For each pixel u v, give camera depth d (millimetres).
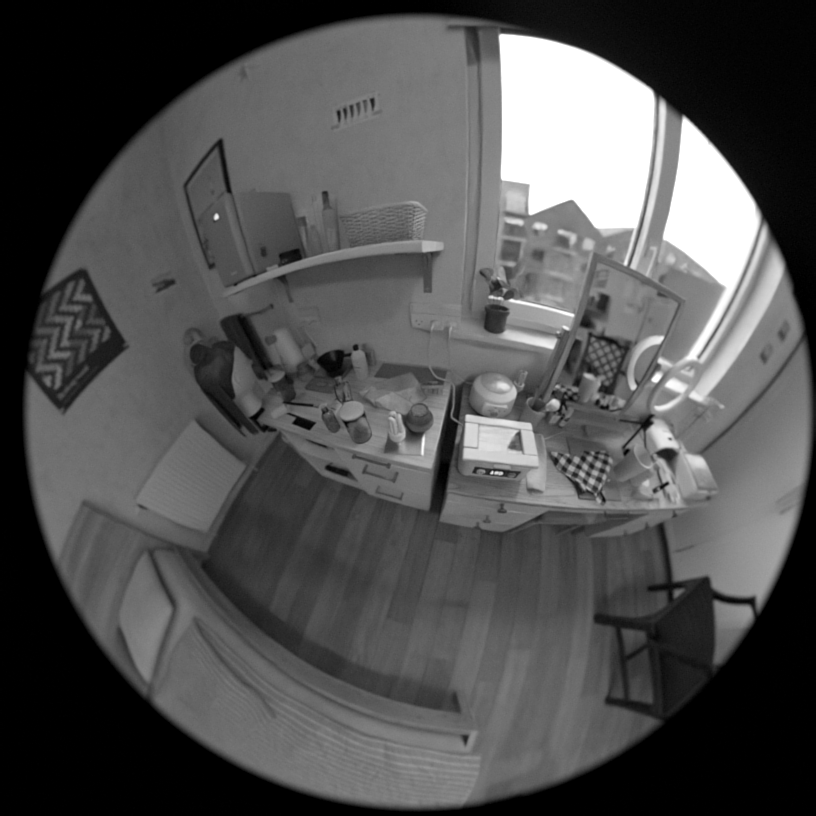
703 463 294
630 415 619
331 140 210
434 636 612
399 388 686
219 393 416
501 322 564
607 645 340
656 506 332
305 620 622
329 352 764
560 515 639
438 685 408
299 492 1183
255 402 576
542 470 485
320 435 552
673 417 478
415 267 509
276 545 909
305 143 205
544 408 504
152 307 375
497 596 734
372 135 207
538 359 620
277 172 268
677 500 299
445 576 842
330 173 296
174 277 433
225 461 968
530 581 760
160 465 503
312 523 1040
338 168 285
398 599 760
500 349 642
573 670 313
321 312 703
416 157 256
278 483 1219
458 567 872
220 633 261
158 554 353
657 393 345
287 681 228
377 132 200
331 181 317
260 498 1121
